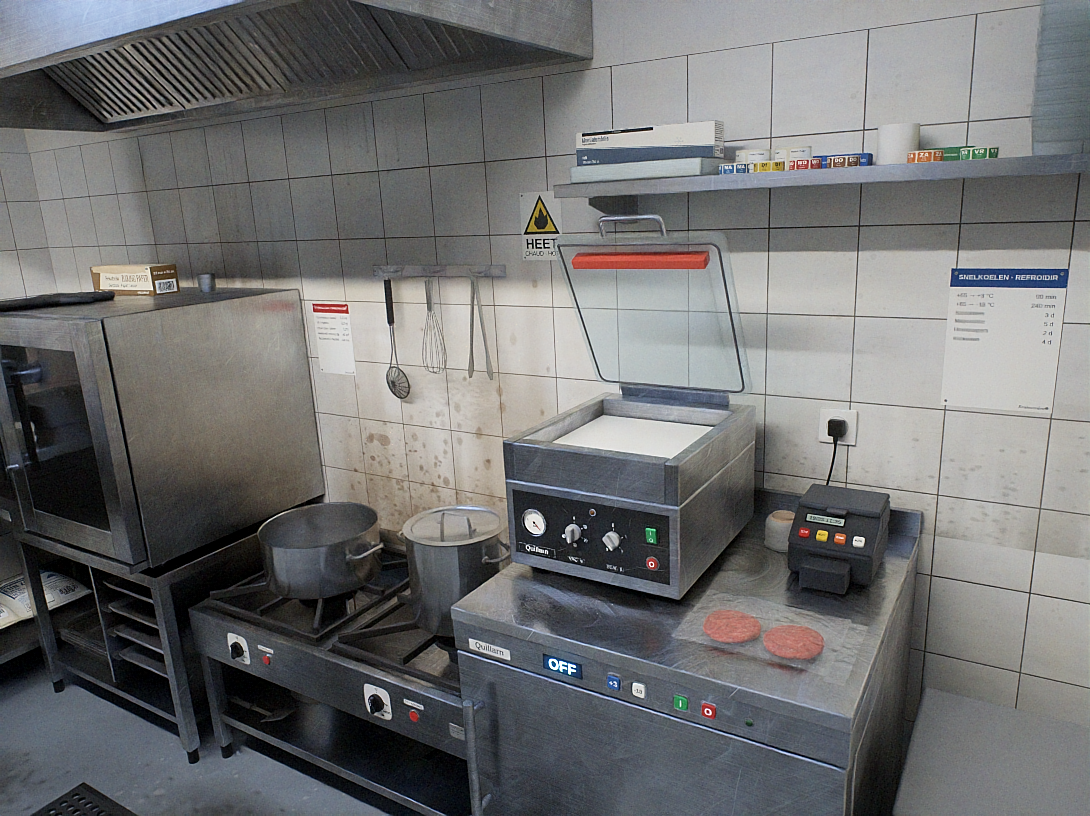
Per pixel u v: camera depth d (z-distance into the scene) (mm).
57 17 1542
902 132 1554
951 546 1800
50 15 1552
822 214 1770
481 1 1560
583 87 1992
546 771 1580
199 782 2440
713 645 1417
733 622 1454
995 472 1714
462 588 2057
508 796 1657
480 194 2230
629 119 1950
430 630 2110
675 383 1916
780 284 1857
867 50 1644
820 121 1725
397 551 2695
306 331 2741
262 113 2596
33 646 2929
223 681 2633
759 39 1748
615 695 1440
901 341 1749
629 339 1943
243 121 2651
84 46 1529
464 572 2047
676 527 1501
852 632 1436
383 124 2348
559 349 2220
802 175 1526
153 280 2683
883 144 1581
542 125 2077
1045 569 1709
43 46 1589
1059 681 1749
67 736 2689
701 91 1842
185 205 2915
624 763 1468
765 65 1755
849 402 1840
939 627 1859
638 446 1718
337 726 2407
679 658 1382
